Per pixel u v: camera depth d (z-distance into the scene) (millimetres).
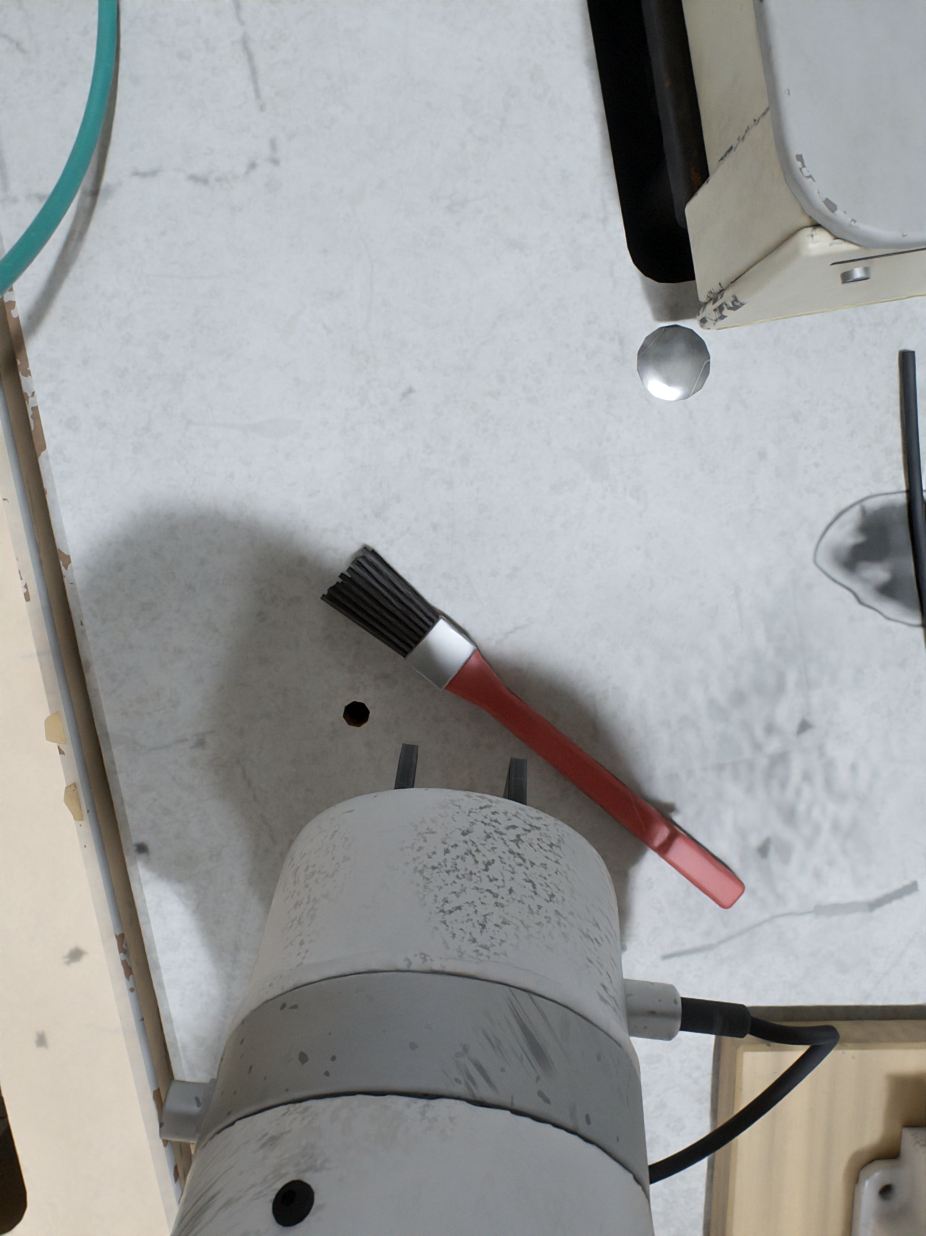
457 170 267
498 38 265
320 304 268
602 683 282
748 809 288
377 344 270
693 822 287
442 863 187
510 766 235
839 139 170
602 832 286
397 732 279
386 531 274
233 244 265
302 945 177
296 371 269
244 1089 149
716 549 281
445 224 268
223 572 272
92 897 277
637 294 273
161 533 270
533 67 266
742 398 278
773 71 169
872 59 169
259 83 262
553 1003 156
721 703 285
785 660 285
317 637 275
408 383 271
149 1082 284
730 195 209
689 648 283
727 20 213
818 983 294
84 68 258
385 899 181
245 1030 161
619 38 335
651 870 287
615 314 273
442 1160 131
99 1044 280
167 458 268
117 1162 283
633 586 280
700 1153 202
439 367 271
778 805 289
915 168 171
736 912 290
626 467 277
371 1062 142
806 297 220
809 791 289
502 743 281
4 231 260
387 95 264
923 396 281
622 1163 148
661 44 244
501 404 273
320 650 275
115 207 262
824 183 170
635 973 290
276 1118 140
